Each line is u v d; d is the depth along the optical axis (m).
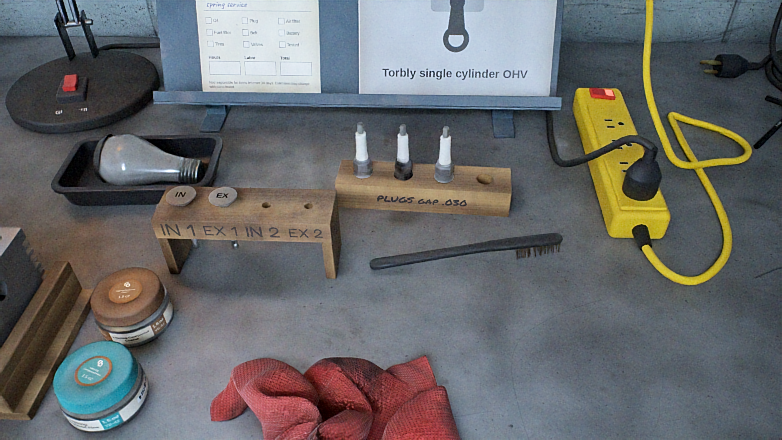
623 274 0.563
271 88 0.746
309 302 0.544
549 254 0.583
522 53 0.708
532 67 0.712
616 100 0.719
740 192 0.645
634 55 0.863
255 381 0.429
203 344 0.513
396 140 0.722
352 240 0.601
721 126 0.733
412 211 0.630
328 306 0.541
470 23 0.702
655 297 0.543
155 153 0.637
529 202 0.638
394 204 0.626
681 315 0.528
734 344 0.505
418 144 0.715
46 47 0.907
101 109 0.745
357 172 0.620
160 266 0.579
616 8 0.871
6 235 0.478
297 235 0.530
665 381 0.481
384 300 0.545
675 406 0.465
